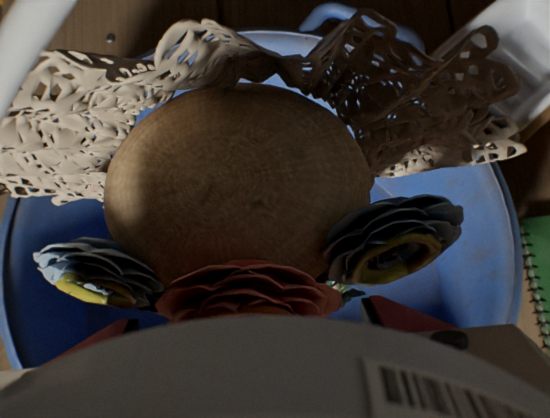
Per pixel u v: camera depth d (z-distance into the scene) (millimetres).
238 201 195
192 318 199
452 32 795
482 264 616
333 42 177
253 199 195
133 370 78
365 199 210
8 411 77
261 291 189
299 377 74
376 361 79
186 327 87
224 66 195
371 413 68
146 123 209
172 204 198
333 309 203
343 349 81
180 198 197
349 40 187
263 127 199
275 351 79
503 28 746
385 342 85
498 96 204
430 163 268
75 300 667
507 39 751
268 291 196
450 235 206
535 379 139
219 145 197
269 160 196
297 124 201
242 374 74
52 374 84
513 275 579
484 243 614
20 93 182
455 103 212
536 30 753
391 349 83
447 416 70
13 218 607
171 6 797
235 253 198
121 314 679
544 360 145
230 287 190
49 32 85
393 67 191
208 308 188
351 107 215
